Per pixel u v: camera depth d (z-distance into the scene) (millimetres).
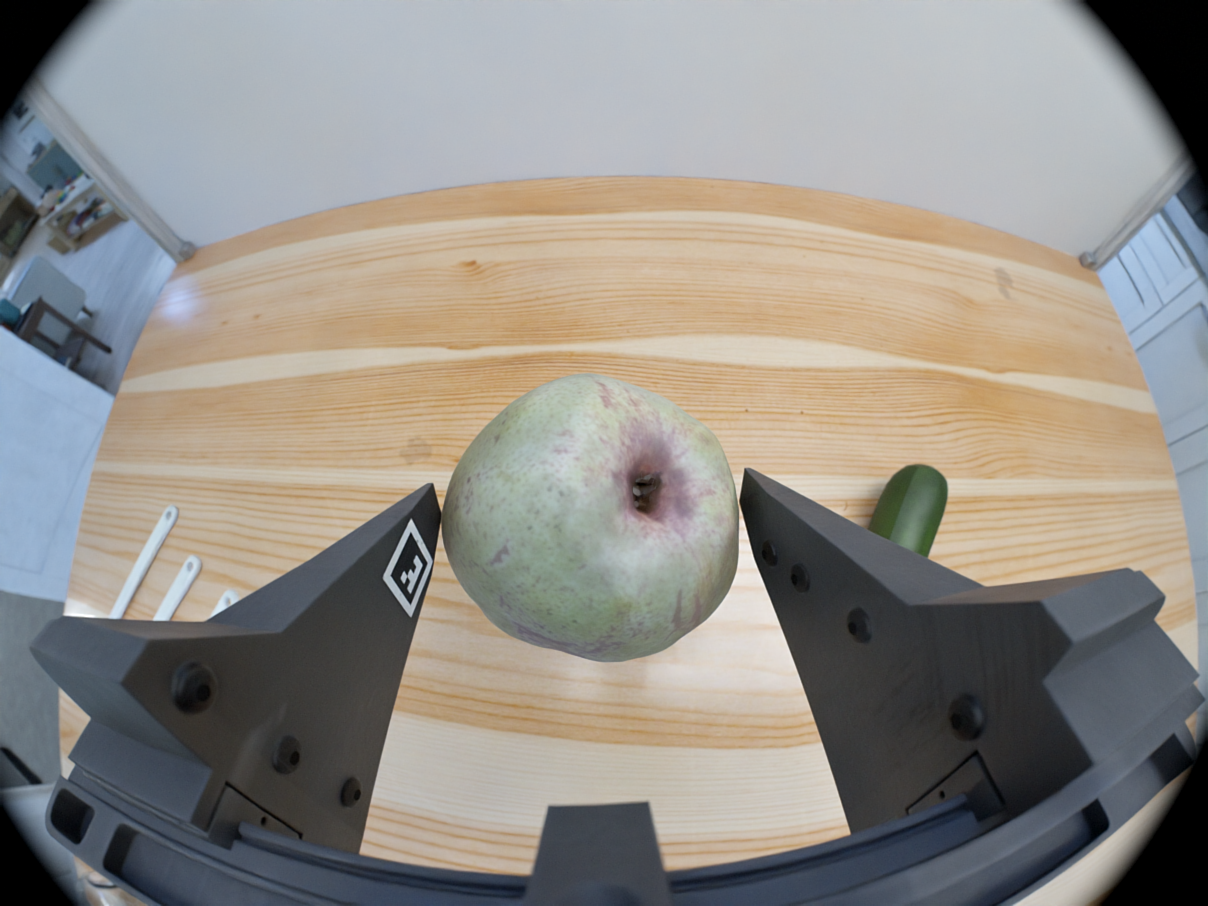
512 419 93
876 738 56
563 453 83
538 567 82
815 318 345
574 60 295
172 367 390
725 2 233
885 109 291
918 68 241
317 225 436
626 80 312
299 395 356
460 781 249
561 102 336
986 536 273
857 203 392
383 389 349
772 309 350
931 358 326
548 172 415
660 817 235
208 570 308
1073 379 309
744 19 244
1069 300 342
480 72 304
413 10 240
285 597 60
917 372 323
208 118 290
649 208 397
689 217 390
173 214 397
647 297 360
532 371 344
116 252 1997
